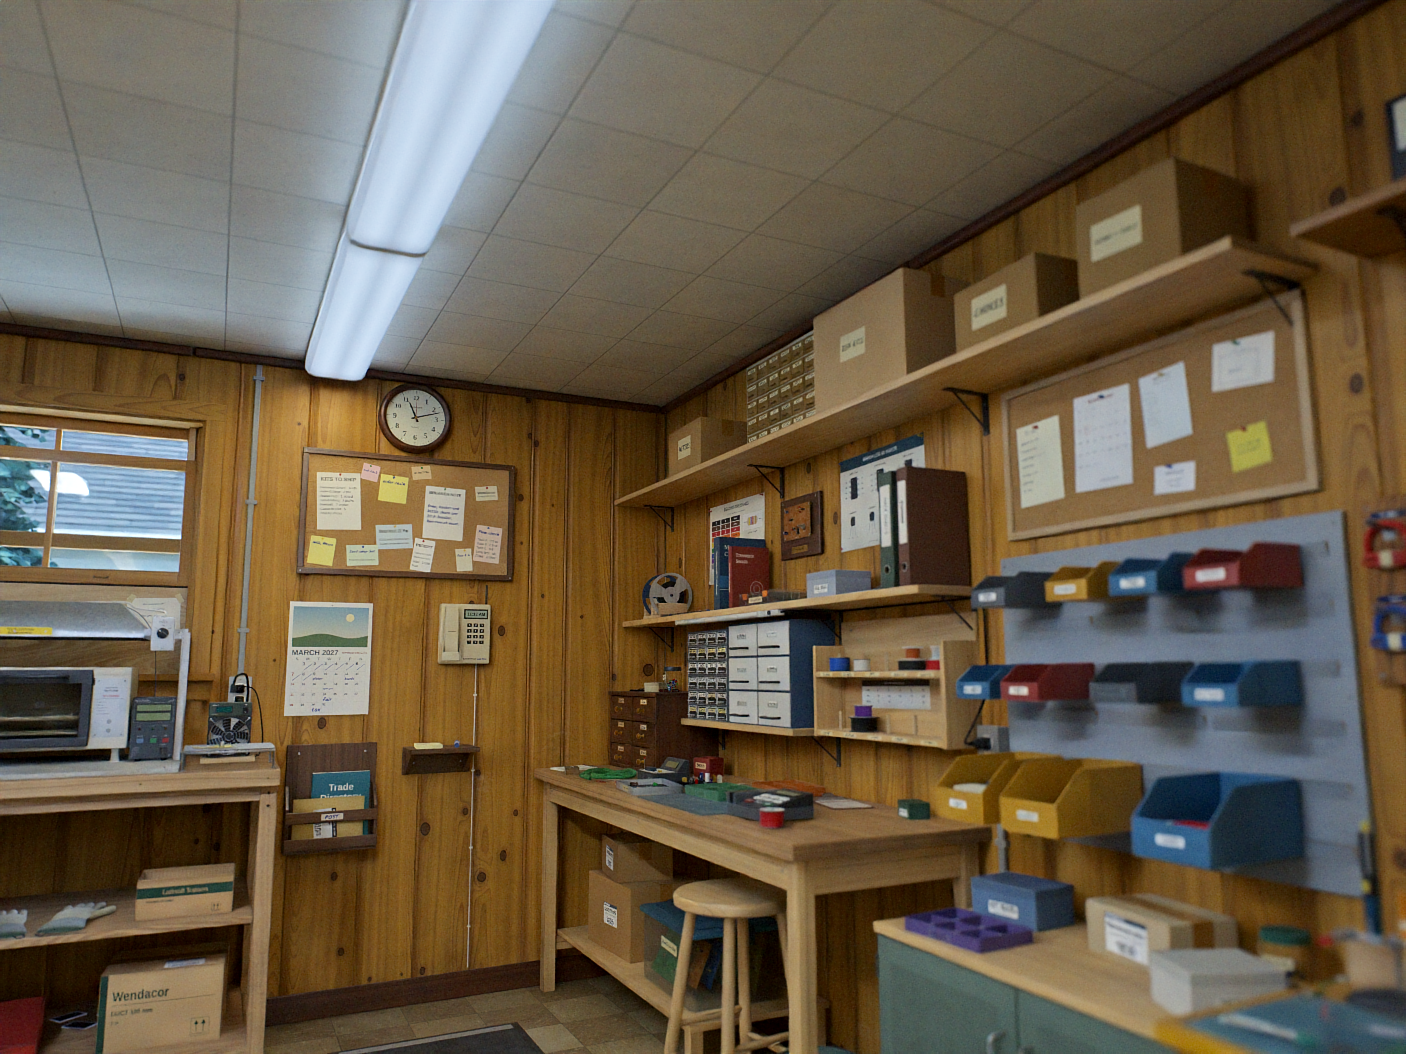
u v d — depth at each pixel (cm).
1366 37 166.4
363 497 362.7
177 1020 270.0
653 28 174.5
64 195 234.4
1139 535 201.7
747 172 225.1
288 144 212.2
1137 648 199.1
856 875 220.4
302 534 350.9
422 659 366.4
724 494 370.0
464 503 379.1
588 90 193.0
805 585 315.2
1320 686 165.8
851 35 176.7
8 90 192.1
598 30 175.0
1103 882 204.7
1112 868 202.9
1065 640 216.0
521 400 396.1
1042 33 176.4
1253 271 169.0
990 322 212.7
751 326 325.6
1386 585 157.0
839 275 283.9
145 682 323.9
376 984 343.6
